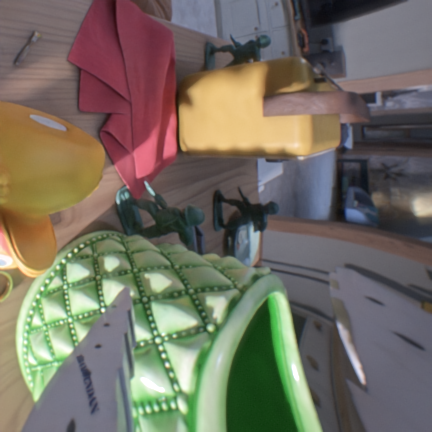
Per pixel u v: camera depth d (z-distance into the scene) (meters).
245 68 0.271
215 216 0.386
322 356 1.889
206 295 0.143
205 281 0.154
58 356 0.159
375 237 1.969
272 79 0.251
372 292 0.081
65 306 0.179
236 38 2.199
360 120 0.362
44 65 0.220
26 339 0.189
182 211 0.225
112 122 0.253
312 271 2.271
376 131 7.232
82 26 0.244
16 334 0.195
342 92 0.213
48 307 0.180
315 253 2.252
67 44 0.235
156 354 0.126
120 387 0.064
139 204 0.256
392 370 0.063
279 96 0.242
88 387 0.059
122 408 0.063
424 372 0.064
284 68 0.243
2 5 0.198
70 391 0.060
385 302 0.078
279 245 2.488
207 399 0.107
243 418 0.197
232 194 0.430
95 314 0.163
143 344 0.134
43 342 0.172
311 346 1.935
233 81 0.277
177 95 0.339
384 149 6.311
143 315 0.146
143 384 0.118
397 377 0.062
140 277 0.174
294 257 2.384
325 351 1.922
